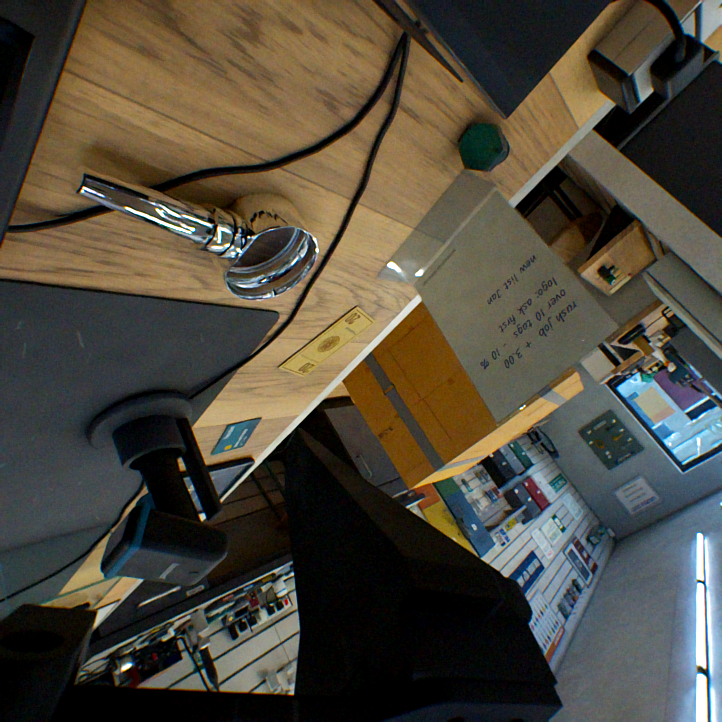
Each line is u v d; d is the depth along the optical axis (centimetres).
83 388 40.3
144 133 25.8
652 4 34.7
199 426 58.5
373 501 10.3
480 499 454.5
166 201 27.4
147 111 25.0
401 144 37.2
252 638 223.0
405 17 18.3
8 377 34.6
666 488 577.9
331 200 38.2
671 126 162.3
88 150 25.0
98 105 23.5
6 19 15.8
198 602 160.6
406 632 7.4
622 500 606.7
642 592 398.1
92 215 27.6
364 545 9.3
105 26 21.0
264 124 29.4
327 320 54.0
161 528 39.4
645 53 37.4
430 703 6.7
